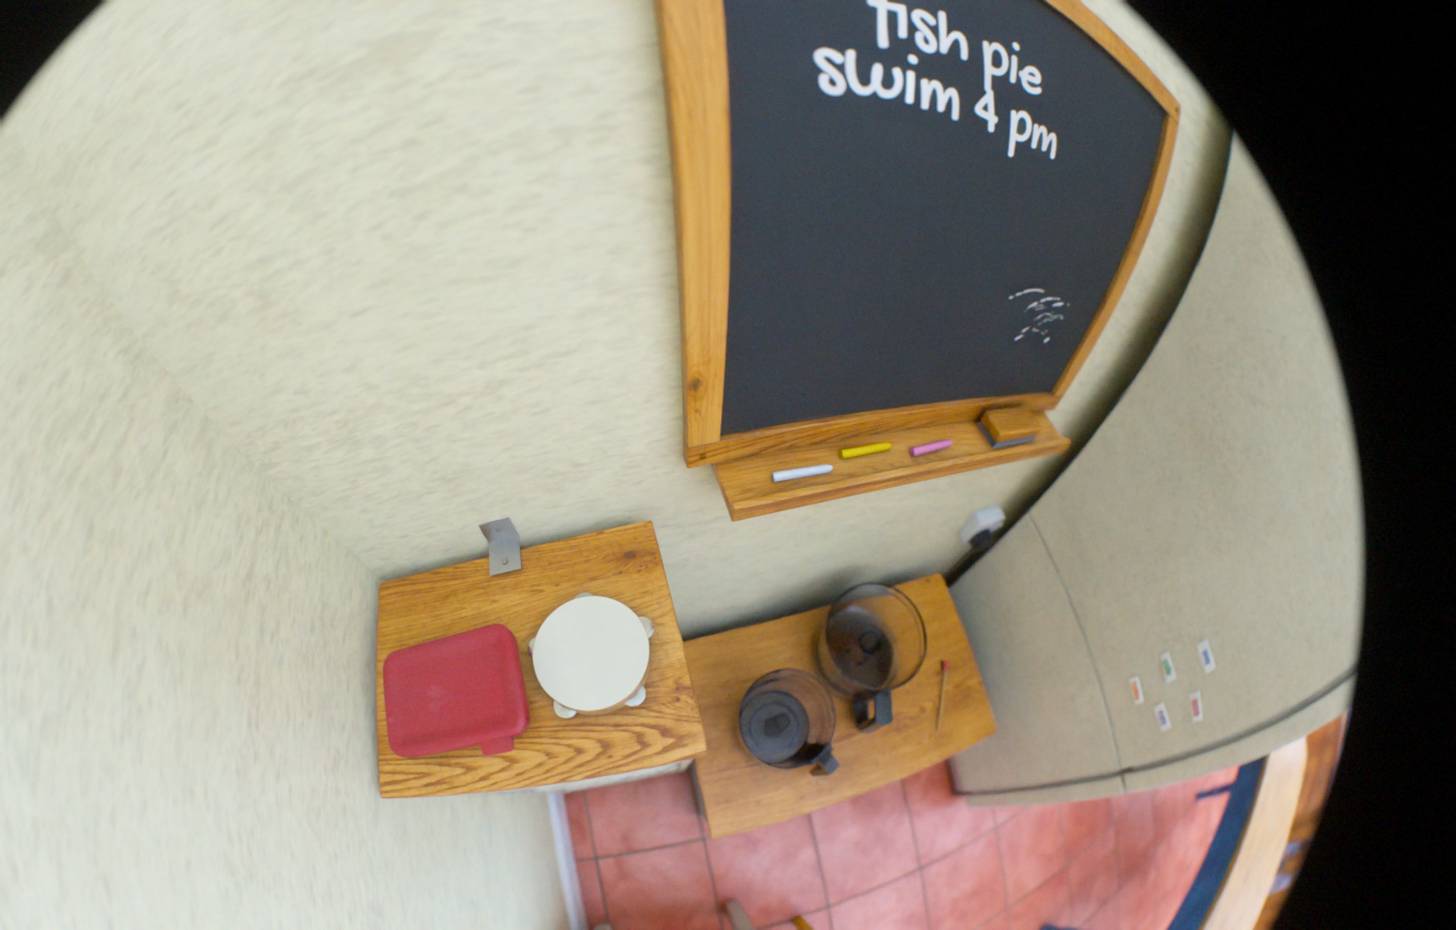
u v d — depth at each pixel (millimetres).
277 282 232
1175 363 252
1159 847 636
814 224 260
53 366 122
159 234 152
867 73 148
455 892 541
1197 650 277
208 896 184
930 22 96
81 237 106
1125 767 417
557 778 437
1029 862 872
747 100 178
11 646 91
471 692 440
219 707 272
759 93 173
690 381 379
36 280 81
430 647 465
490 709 430
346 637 491
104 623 175
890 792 1110
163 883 151
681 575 771
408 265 258
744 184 233
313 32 93
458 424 401
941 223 248
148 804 170
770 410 436
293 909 260
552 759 447
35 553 119
